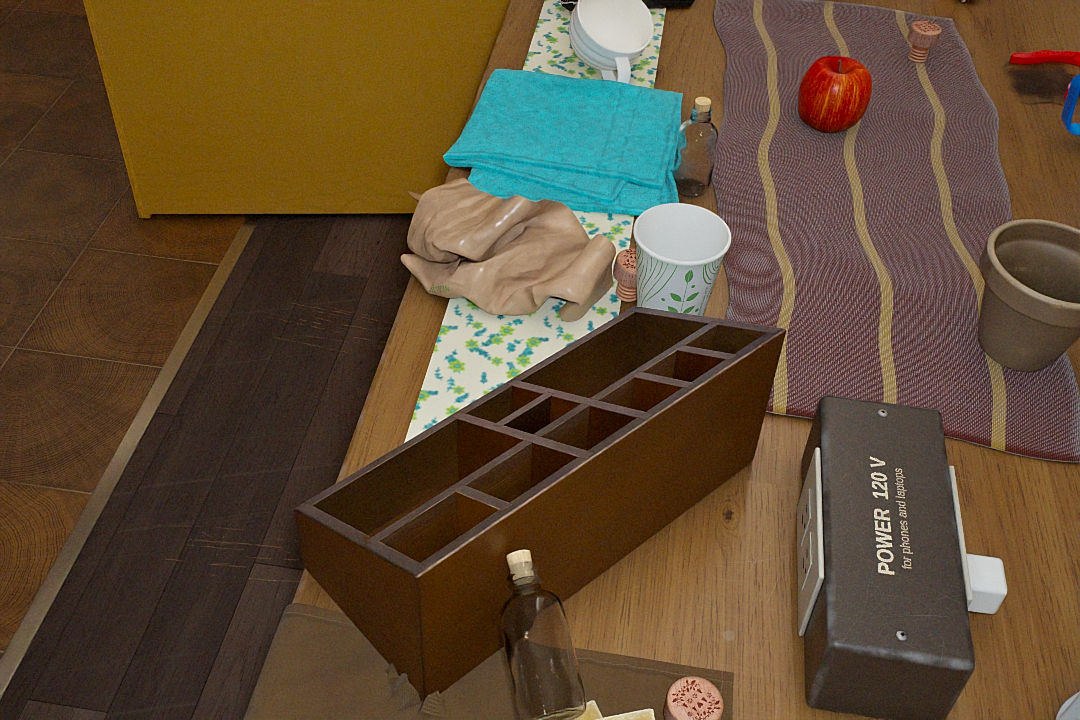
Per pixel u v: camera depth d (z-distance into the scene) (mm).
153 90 2340
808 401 948
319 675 757
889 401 954
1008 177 1199
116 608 1849
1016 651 790
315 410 2177
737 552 842
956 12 1458
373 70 2334
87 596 1864
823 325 1020
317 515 751
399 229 2579
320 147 2456
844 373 977
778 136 1235
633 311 920
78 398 2175
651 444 757
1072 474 908
